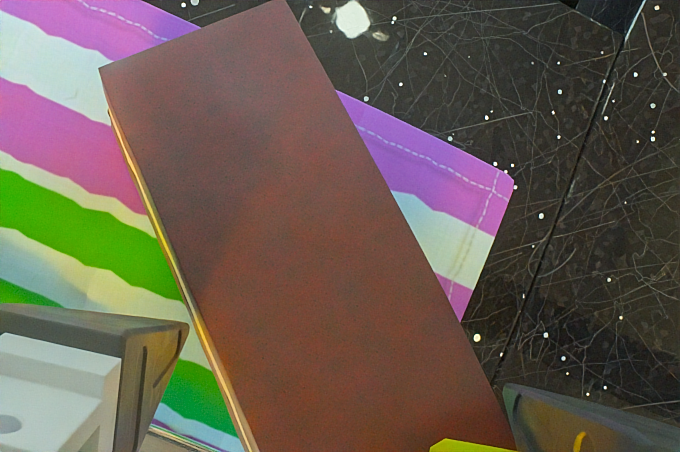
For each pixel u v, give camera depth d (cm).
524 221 20.3
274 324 13.4
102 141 19.5
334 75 20.0
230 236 14.0
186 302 16.3
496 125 20.2
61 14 19.5
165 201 14.4
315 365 13.1
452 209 20.1
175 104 15.1
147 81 15.3
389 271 13.5
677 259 20.6
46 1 19.4
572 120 20.4
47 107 19.4
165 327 13.5
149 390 12.6
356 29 20.0
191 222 14.2
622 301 20.4
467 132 20.2
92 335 10.6
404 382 12.9
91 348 10.6
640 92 20.5
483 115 20.2
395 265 13.6
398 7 20.1
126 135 14.9
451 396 12.7
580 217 20.4
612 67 20.7
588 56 20.4
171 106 15.1
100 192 19.5
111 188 19.5
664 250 20.5
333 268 13.7
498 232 20.2
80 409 9.3
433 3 20.2
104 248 19.5
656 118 20.6
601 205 20.4
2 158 19.3
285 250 13.9
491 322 20.2
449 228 20.0
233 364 13.2
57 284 19.4
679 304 20.5
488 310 20.2
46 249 19.4
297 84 15.0
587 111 20.4
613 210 20.5
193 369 19.6
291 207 14.1
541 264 20.4
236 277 13.8
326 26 20.0
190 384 19.6
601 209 20.4
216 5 19.8
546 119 20.3
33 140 19.4
